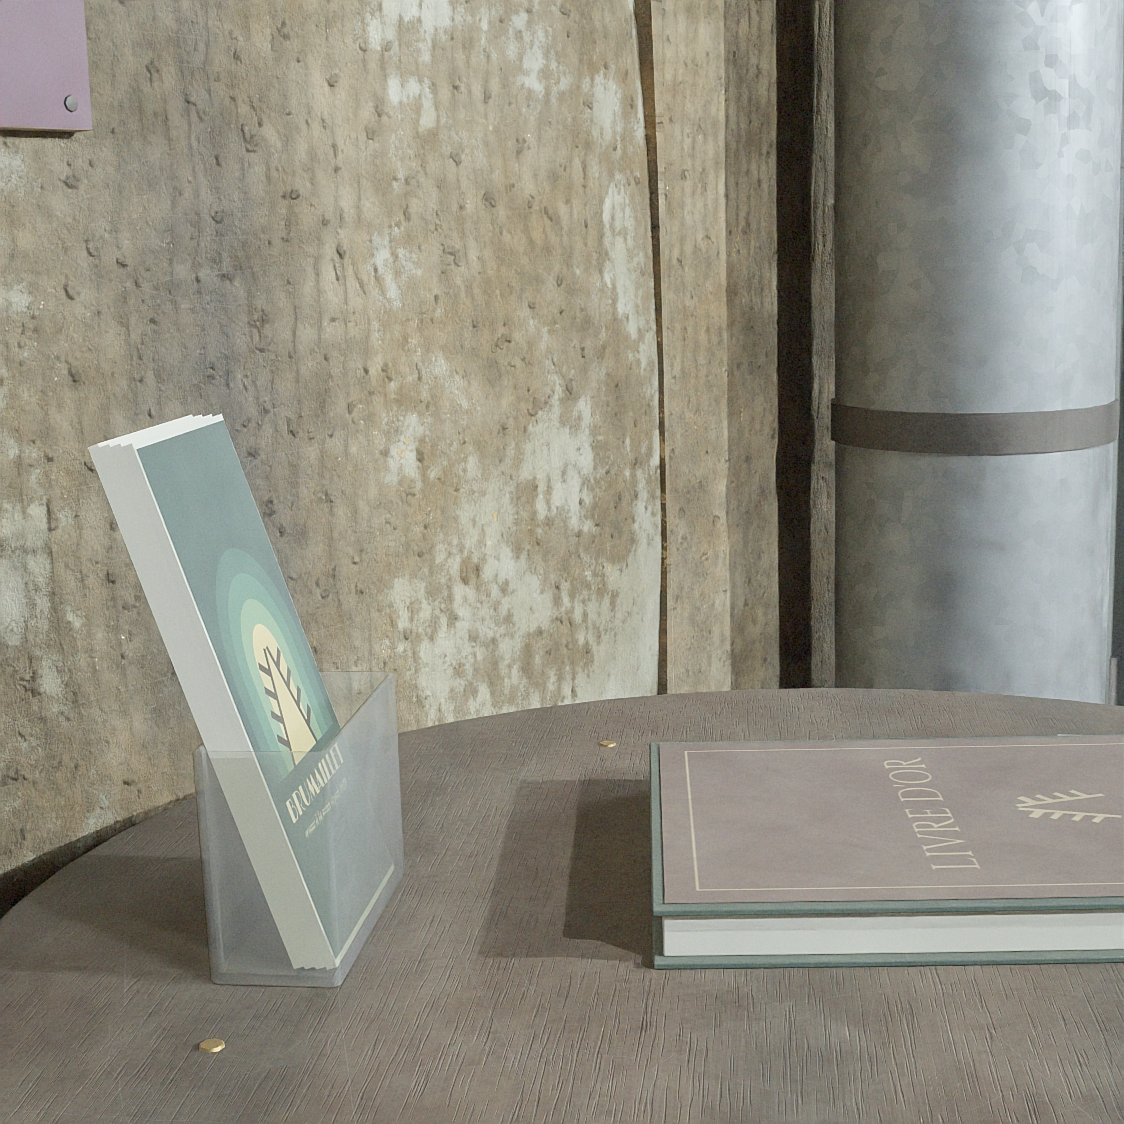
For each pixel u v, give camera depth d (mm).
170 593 591
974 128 1187
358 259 951
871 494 1283
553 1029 569
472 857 734
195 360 861
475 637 1065
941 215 1206
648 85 1177
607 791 818
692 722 931
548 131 1082
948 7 1177
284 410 914
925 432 1238
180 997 601
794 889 623
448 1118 512
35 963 636
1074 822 684
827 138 1383
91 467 813
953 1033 557
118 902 694
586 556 1158
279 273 903
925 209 1211
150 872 727
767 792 734
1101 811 696
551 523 1121
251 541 666
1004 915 609
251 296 888
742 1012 578
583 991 598
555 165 1091
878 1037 556
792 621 1411
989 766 760
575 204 1113
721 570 1309
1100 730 892
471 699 1067
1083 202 1210
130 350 826
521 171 1064
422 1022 577
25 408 779
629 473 1197
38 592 793
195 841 765
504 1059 549
